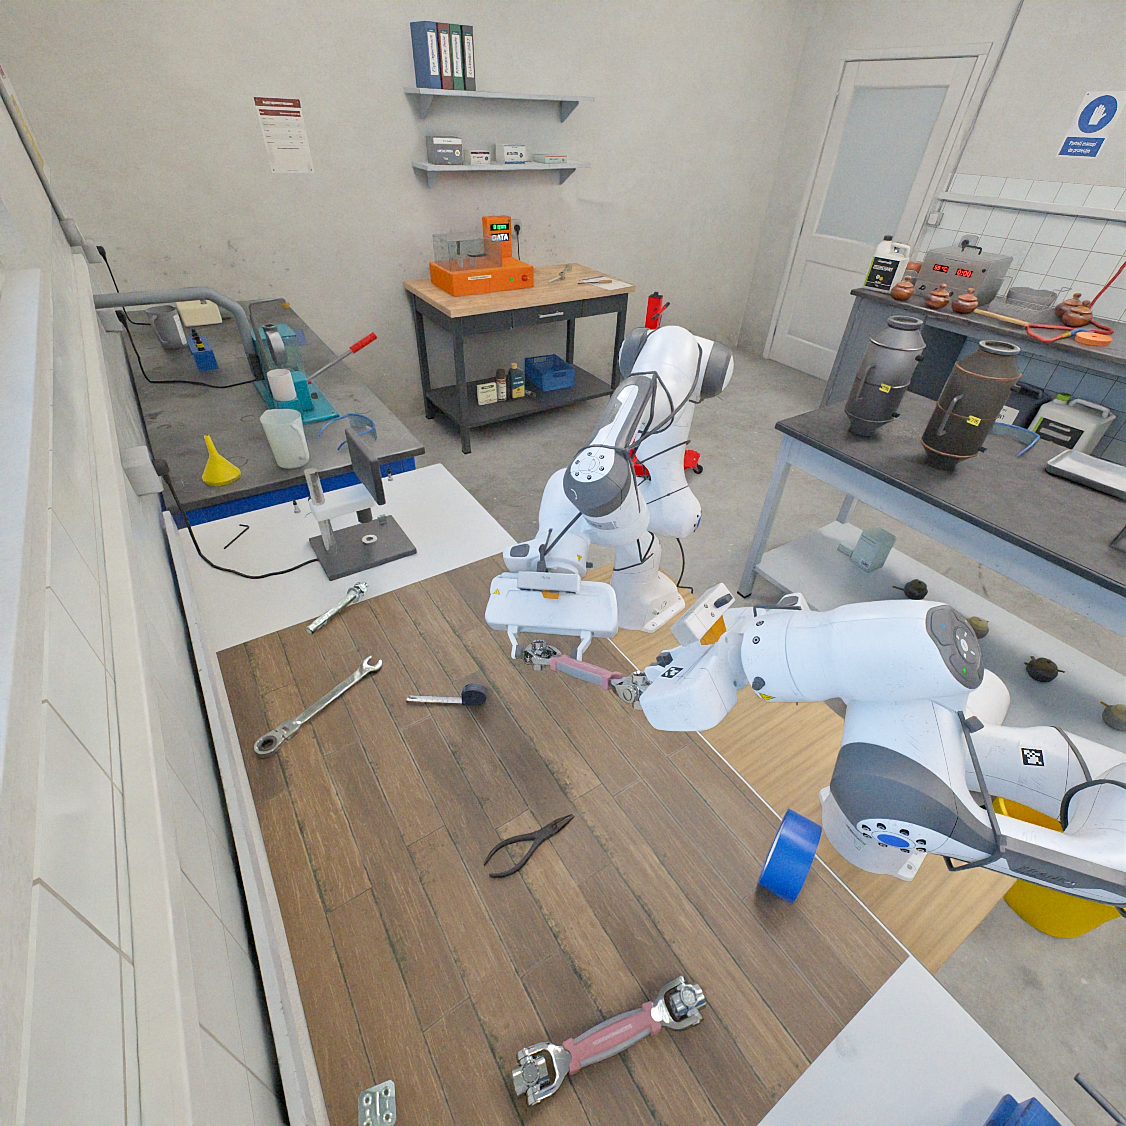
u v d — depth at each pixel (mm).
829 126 4382
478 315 3337
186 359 2477
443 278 3448
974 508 1807
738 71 4185
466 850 914
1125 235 3293
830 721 1284
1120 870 474
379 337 3774
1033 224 3589
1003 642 2319
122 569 761
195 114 2794
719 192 4631
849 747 528
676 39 3830
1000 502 1839
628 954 813
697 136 4271
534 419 4237
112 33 2542
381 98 3140
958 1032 767
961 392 1827
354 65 3012
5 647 416
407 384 4044
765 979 797
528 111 3563
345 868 888
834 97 4281
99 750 510
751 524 3265
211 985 580
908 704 522
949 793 476
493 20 3235
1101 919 1581
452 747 1055
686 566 2946
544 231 4007
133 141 2732
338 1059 719
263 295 3310
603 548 3040
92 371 1256
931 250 3636
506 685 1170
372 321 3699
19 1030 293
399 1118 681
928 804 470
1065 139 3374
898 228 4197
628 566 1384
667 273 4766
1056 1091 1433
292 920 832
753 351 5531
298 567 1430
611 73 3715
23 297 1037
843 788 512
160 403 2135
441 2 3074
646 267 4622
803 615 558
